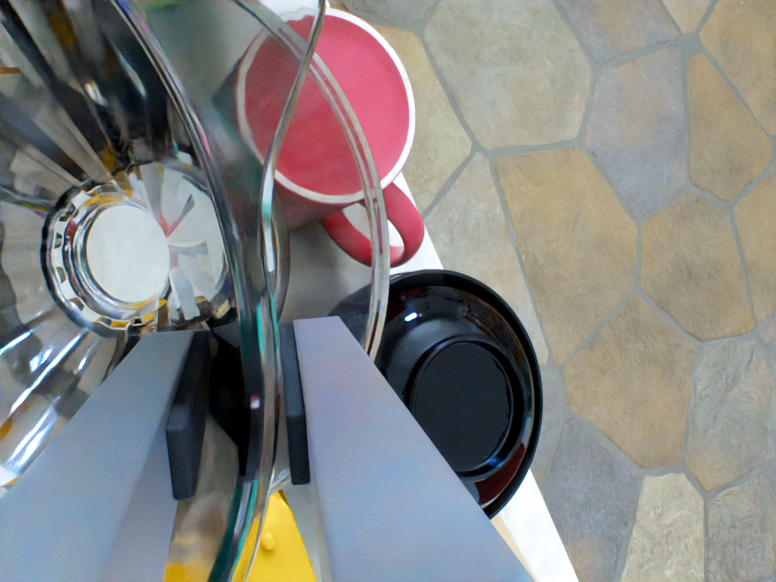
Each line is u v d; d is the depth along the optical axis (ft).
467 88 4.969
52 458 0.204
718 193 5.944
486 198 4.972
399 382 1.053
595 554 5.161
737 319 5.938
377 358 1.062
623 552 5.277
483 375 1.109
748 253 6.056
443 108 4.875
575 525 5.104
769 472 5.980
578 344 5.225
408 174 4.726
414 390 1.027
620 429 5.339
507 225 5.038
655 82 5.730
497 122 5.058
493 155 5.028
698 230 5.824
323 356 0.283
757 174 6.164
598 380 5.282
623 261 5.460
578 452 5.162
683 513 5.546
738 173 6.064
